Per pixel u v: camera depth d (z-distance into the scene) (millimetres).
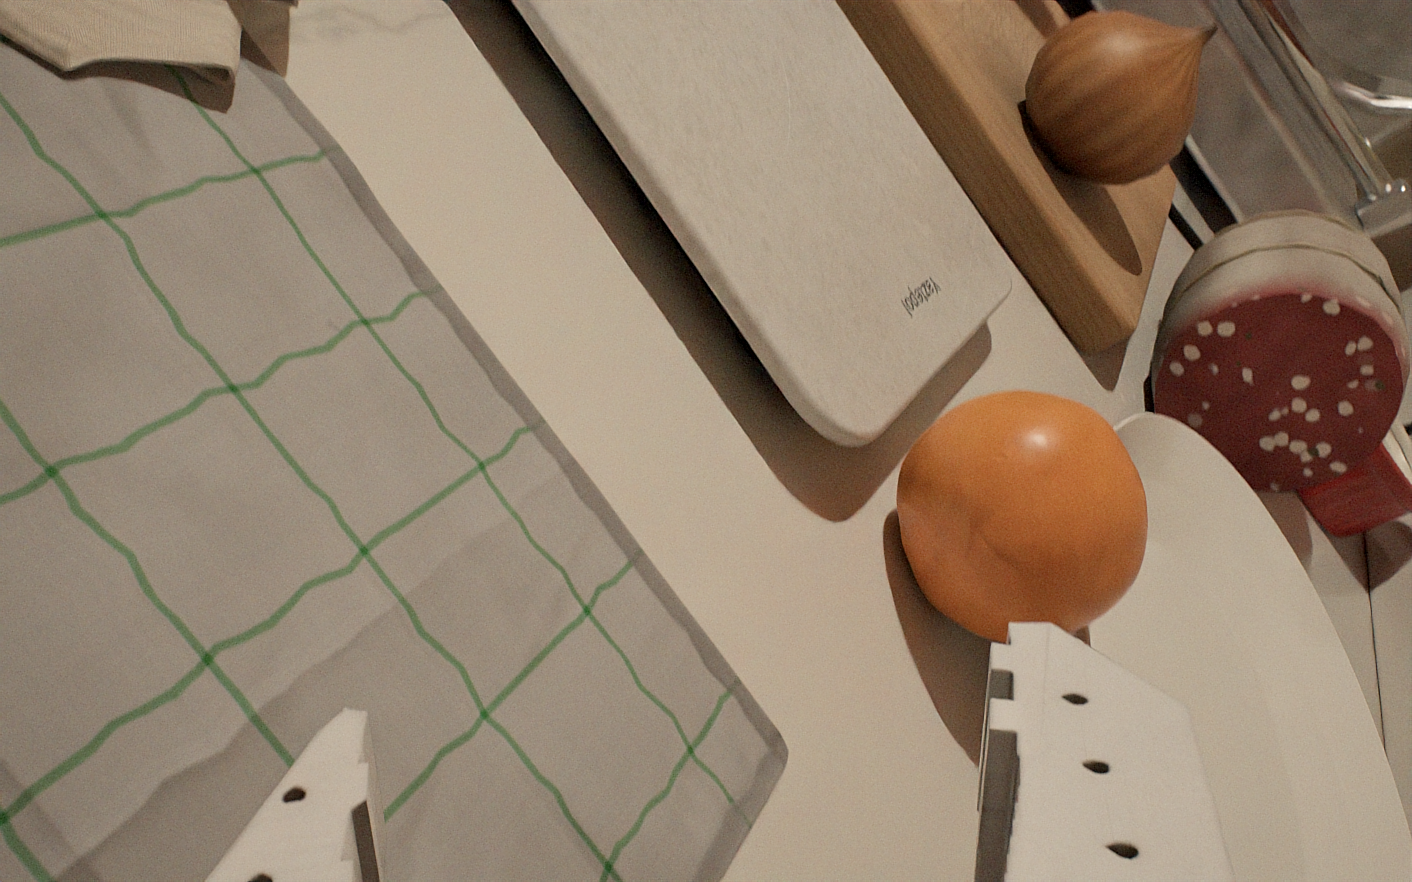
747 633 240
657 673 215
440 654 183
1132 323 463
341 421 190
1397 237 1106
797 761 233
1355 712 428
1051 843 86
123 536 156
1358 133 759
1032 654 112
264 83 213
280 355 187
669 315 273
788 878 216
